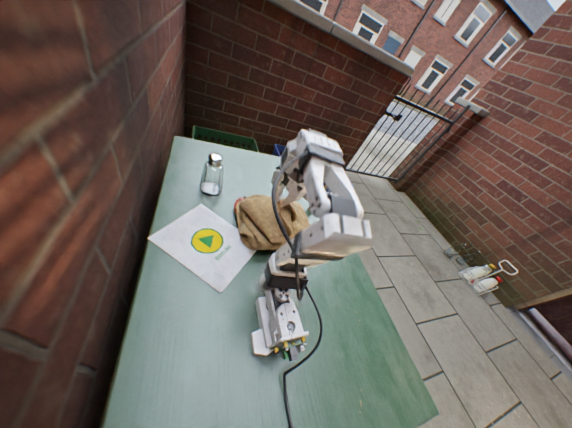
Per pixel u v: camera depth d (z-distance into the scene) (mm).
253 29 1023
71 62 173
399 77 1373
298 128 1494
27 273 144
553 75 1461
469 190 1863
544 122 1484
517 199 1580
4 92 117
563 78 1419
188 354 275
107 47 233
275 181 207
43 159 151
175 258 353
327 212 192
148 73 405
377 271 1352
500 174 1679
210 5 928
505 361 1226
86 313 233
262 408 265
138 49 336
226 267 376
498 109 1720
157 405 234
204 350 284
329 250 201
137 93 349
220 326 310
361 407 305
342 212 191
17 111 126
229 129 1385
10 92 121
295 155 298
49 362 175
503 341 1336
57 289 178
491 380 1100
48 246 163
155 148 522
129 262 379
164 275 330
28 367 152
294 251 208
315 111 1424
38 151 145
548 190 1444
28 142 136
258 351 292
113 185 280
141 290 305
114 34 247
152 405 233
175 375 256
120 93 279
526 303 1589
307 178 229
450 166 2018
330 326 373
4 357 131
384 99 1471
